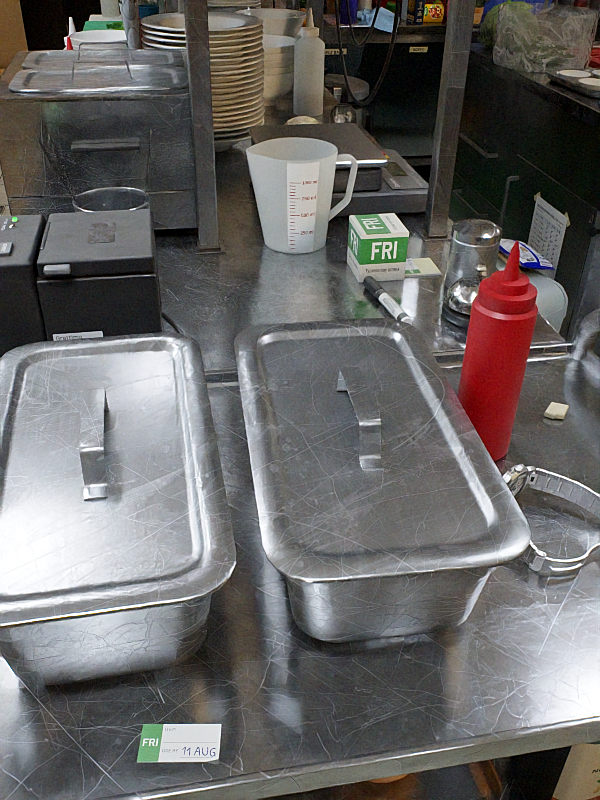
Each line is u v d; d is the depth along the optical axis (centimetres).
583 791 71.7
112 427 58.5
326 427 58.9
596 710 49.6
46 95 107.5
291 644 53.5
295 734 47.8
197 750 46.8
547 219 236.7
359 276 109.3
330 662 52.3
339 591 47.9
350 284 109.4
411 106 380.8
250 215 131.9
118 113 110.0
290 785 44.8
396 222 109.6
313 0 194.2
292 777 44.4
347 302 104.6
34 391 62.5
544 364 85.9
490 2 379.5
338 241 122.7
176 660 50.1
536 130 238.8
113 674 49.6
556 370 84.8
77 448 56.3
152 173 115.7
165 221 120.3
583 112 205.9
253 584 58.1
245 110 154.1
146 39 152.3
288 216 114.1
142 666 49.7
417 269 113.2
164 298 104.8
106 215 92.2
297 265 114.7
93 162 113.2
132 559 47.1
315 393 62.9
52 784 44.9
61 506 51.0
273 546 47.5
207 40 101.6
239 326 98.4
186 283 108.9
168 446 56.6
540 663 52.5
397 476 54.1
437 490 52.9
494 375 65.3
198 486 52.2
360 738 47.7
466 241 102.8
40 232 88.4
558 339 96.9
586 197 214.0
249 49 150.6
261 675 51.4
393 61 367.1
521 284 61.9
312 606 49.6
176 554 47.5
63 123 109.4
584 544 62.2
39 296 82.9
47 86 112.8
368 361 67.3
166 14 159.1
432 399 61.9
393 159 145.0
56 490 52.3
